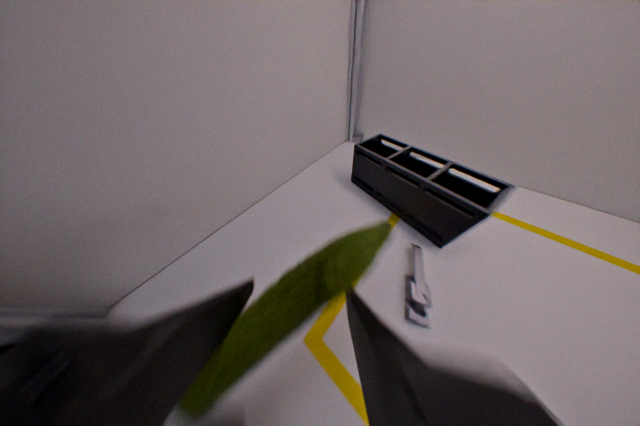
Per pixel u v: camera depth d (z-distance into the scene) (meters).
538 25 0.256
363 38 0.433
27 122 0.155
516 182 0.412
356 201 0.436
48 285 0.220
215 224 0.400
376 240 0.078
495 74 0.324
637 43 0.209
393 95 0.486
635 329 0.203
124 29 0.174
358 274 0.077
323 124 0.536
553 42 0.256
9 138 0.151
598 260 0.269
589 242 0.292
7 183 0.161
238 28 0.251
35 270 0.204
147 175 0.254
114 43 0.173
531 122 0.330
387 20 0.384
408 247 0.328
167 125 0.244
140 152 0.234
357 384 0.202
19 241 0.184
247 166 0.391
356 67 0.474
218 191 0.363
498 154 0.403
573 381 0.180
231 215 0.425
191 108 0.256
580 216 0.333
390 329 0.057
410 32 0.371
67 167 0.189
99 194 0.221
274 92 0.351
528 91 0.308
